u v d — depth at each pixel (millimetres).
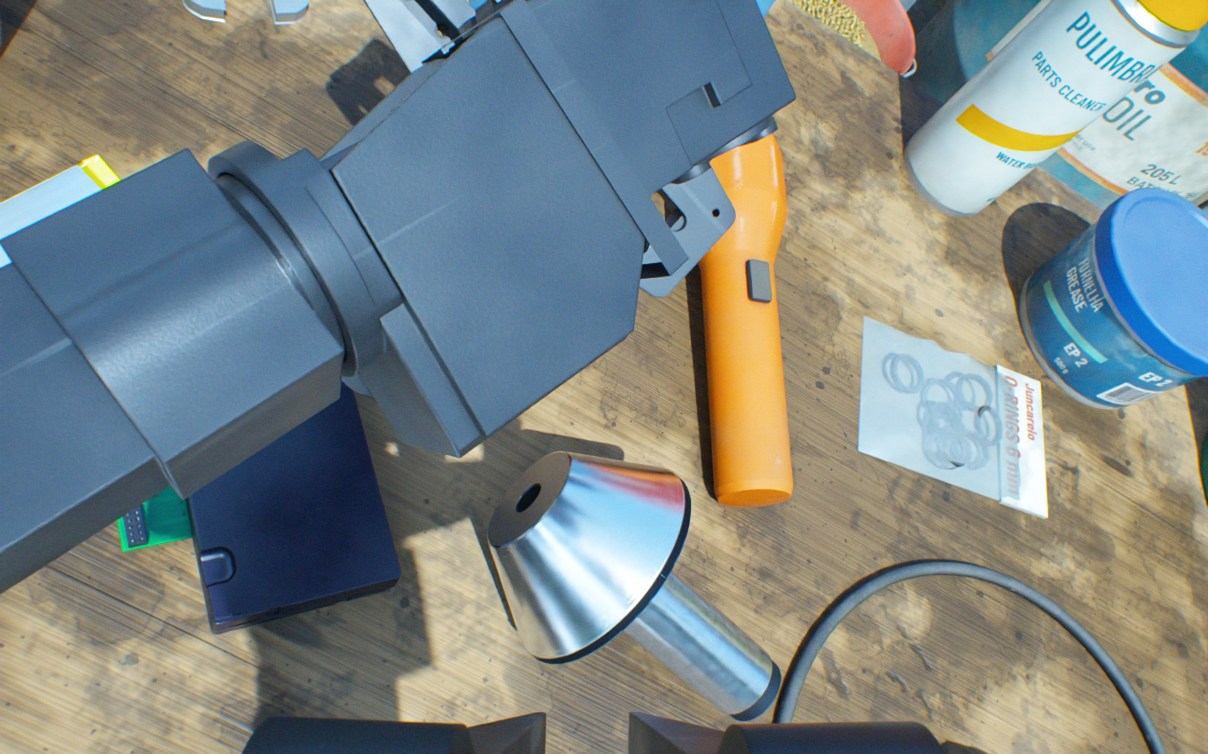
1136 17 493
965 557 526
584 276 196
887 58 1737
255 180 166
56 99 433
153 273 164
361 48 506
